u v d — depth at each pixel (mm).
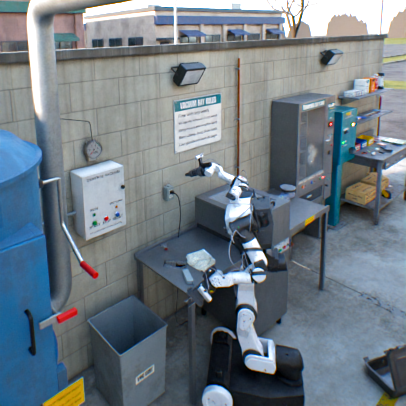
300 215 3449
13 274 1355
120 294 3045
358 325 3244
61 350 2749
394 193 5335
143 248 3148
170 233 3331
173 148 3238
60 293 2221
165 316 3409
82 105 2634
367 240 4559
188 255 2816
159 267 2740
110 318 2790
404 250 4324
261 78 3930
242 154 3869
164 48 3010
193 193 3463
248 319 2526
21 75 2341
